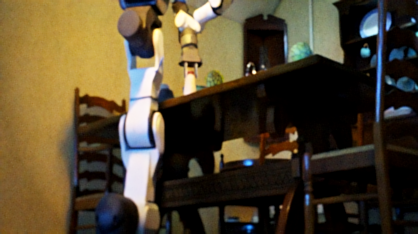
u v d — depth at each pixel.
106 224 2.250
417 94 4.266
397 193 2.841
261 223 3.633
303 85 2.492
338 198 2.132
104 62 4.115
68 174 3.752
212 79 2.680
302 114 2.610
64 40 3.898
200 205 3.227
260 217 3.642
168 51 4.597
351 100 2.762
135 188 2.580
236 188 2.805
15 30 3.642
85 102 3.802
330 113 2.790
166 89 3.144
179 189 3.086
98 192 3.718
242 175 2.793
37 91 3.685
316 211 3.398
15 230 3.425
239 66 5.218
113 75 4.155
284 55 5.330
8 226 3.398
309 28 5.202
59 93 3.802
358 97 2.713
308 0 5.270
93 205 3.353
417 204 2.395
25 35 3.688
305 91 2.585
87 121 3.778
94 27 4.100
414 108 2.219
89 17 4.083
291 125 3.253
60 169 3.715
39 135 3.645
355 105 2.858
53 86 3.777
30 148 3.584
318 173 2.215
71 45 3.933
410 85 4.379
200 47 4.879
